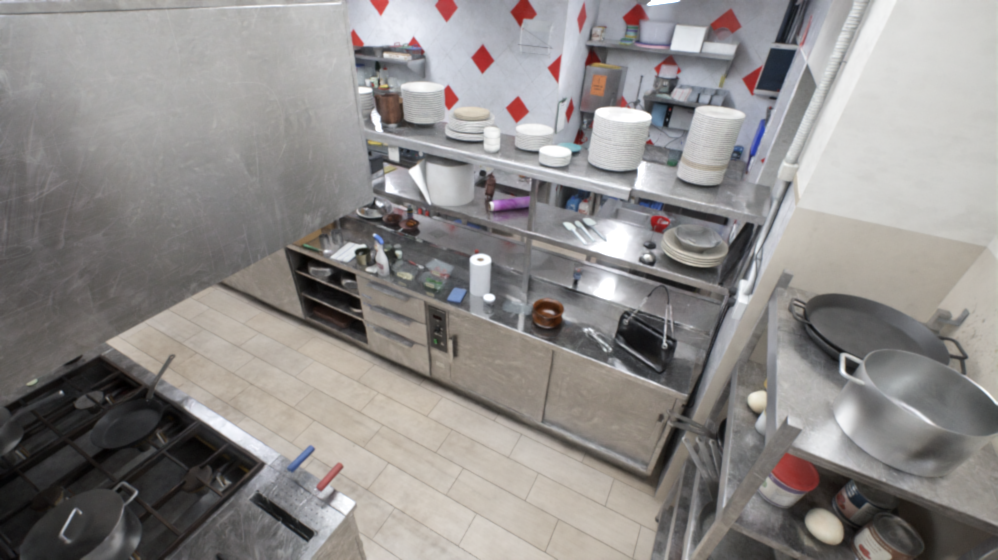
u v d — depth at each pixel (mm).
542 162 2199
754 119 4366
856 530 1180
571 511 2487
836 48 1449
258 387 3127
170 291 747
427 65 4742
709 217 4391
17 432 1706
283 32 784
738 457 1348
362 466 2663
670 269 2174
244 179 803
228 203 790
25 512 1747
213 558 1418
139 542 1547
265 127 809
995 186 1204
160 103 650
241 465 1827
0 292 558
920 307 1436
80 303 638
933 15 1100
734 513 1163
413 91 2500
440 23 4432
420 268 2876
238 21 711
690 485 2008
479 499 2524
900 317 1298
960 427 969
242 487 1617
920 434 871
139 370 2055
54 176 570
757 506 1224
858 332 1273
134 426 1782
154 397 1950
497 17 4135
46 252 586
